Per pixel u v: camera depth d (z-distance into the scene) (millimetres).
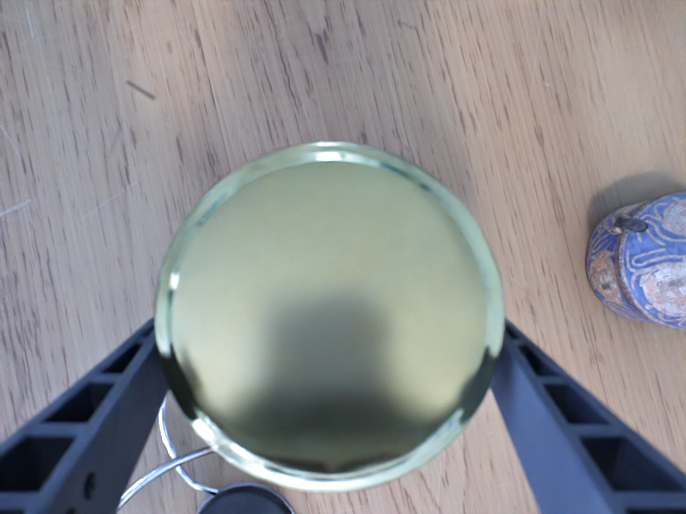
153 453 239
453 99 251
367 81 250
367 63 250
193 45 248
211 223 101
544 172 250
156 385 108
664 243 205
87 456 78
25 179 243
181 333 100
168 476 239
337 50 250
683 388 248
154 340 109
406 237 103
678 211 209
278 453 100
